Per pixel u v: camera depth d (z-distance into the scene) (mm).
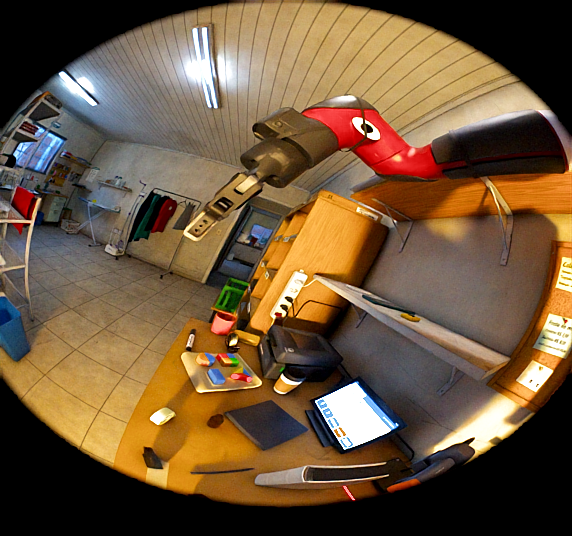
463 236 447
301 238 786
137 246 2988
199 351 506
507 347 171
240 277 4908
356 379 397
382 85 596
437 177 195
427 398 258
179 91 996
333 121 181
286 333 606
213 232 3198
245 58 552
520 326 169
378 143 209
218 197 172
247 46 407
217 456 115
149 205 2597
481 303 309
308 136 184
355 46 295
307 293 818
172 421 184
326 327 856
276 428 243
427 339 215
